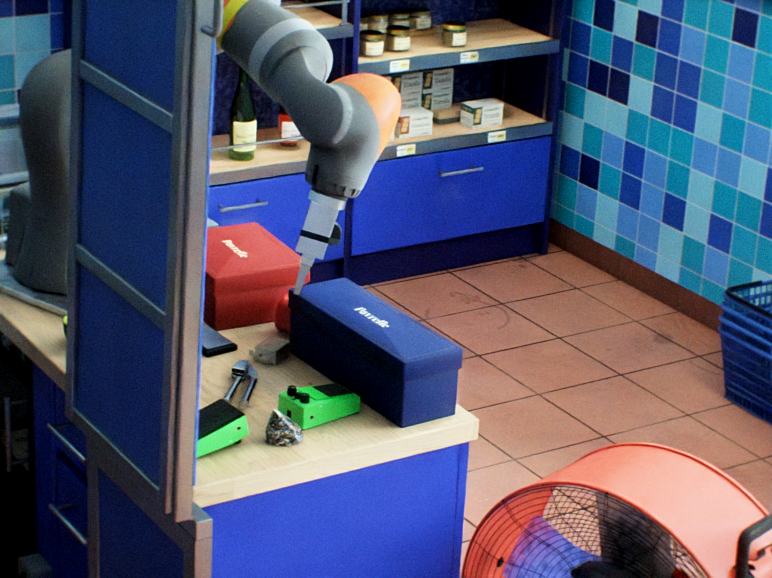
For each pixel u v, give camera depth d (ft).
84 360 9.939
